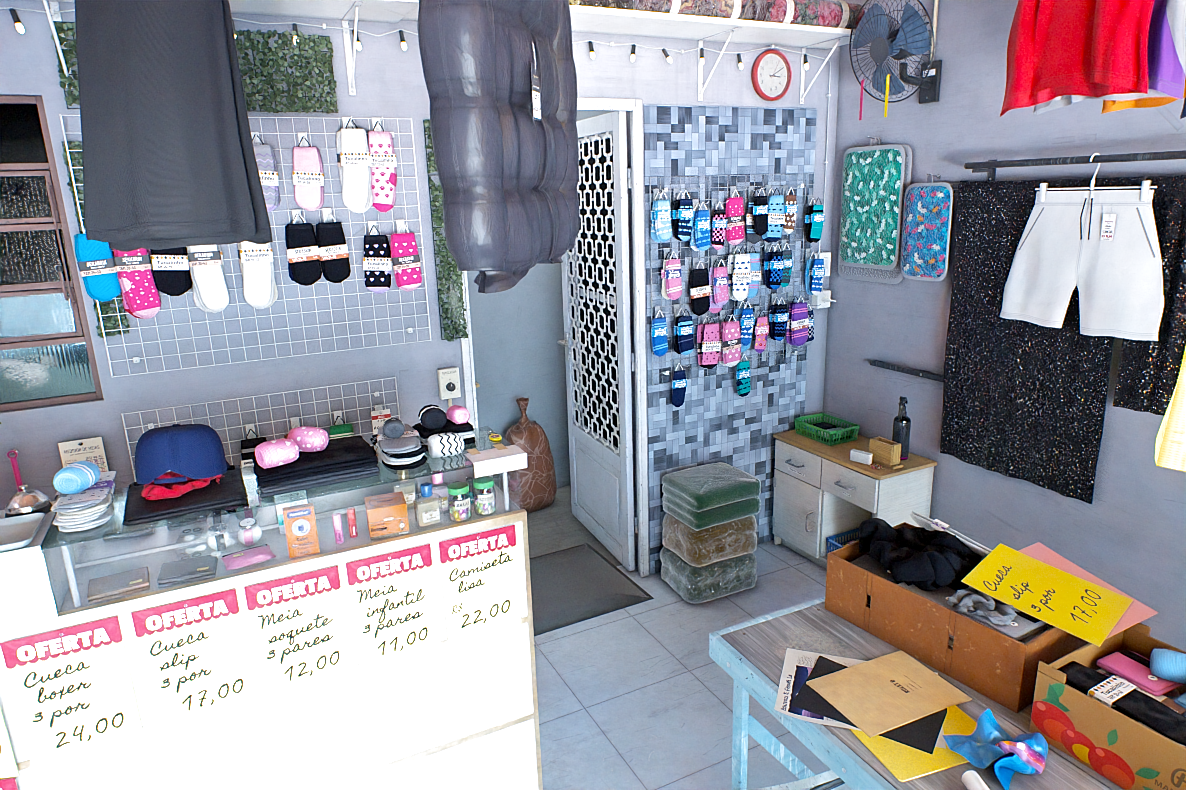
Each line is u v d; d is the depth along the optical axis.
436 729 1.911
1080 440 2.711
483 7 1.036
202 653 1.605
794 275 3.650
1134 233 2.397
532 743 2.057
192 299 2.518
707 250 3.393
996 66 2.830
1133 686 1.516
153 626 1.549
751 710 2.674
